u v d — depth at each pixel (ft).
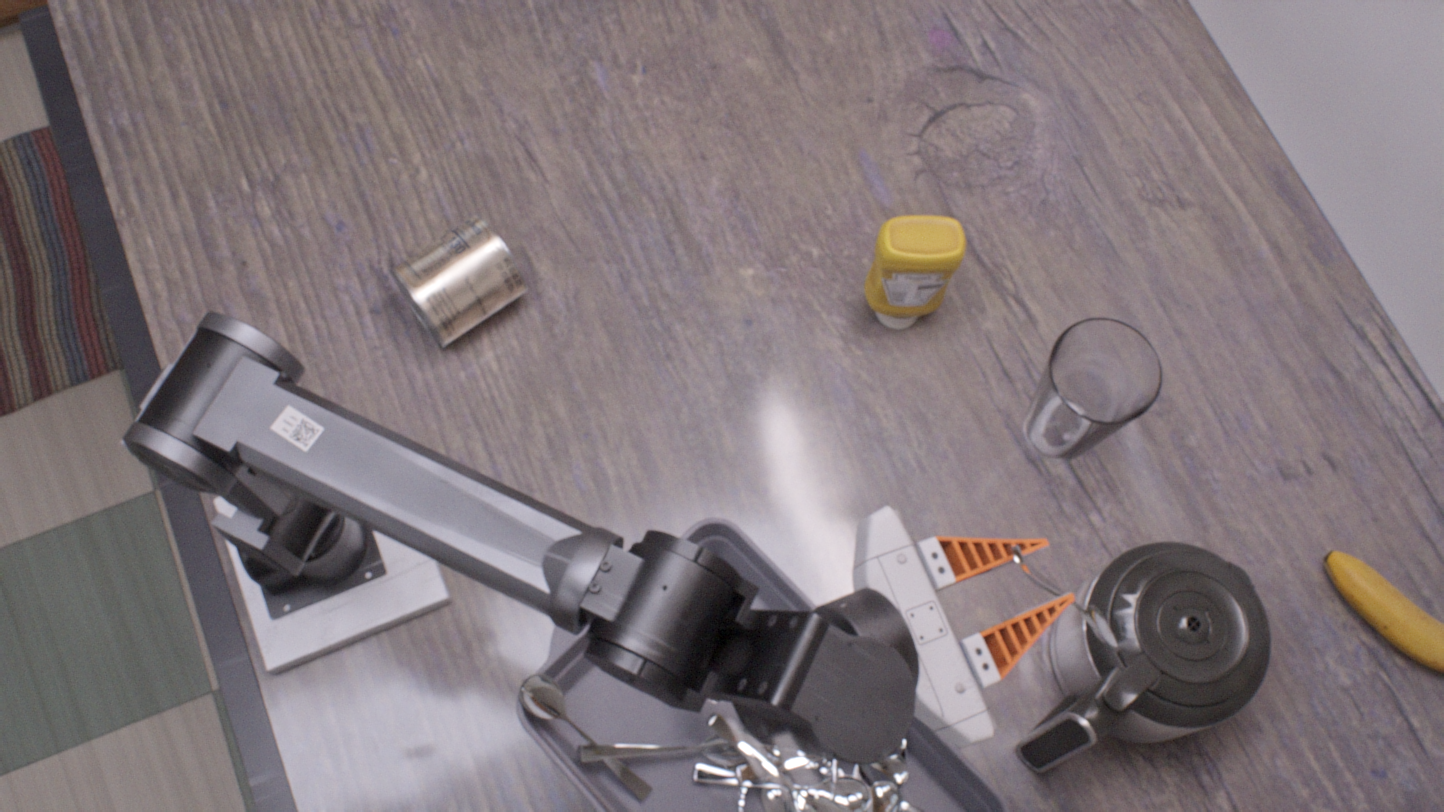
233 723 3.607
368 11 4.349
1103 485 3.880
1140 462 3.906
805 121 4.255
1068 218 4.165
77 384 6.522
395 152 4.181
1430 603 3.790
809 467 3.875
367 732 3.598
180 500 3.806
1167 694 3.262
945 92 4.304
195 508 3.799
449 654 3.672
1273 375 4.008
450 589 3.731
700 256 4.089
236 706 3.622
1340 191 4.075
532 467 3.854
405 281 3.751
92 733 5.998
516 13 4.361
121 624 6.160
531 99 4.256
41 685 6.061
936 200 4.174
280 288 4.019
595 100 4.261
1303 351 4.036
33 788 5.913
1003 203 4.176
